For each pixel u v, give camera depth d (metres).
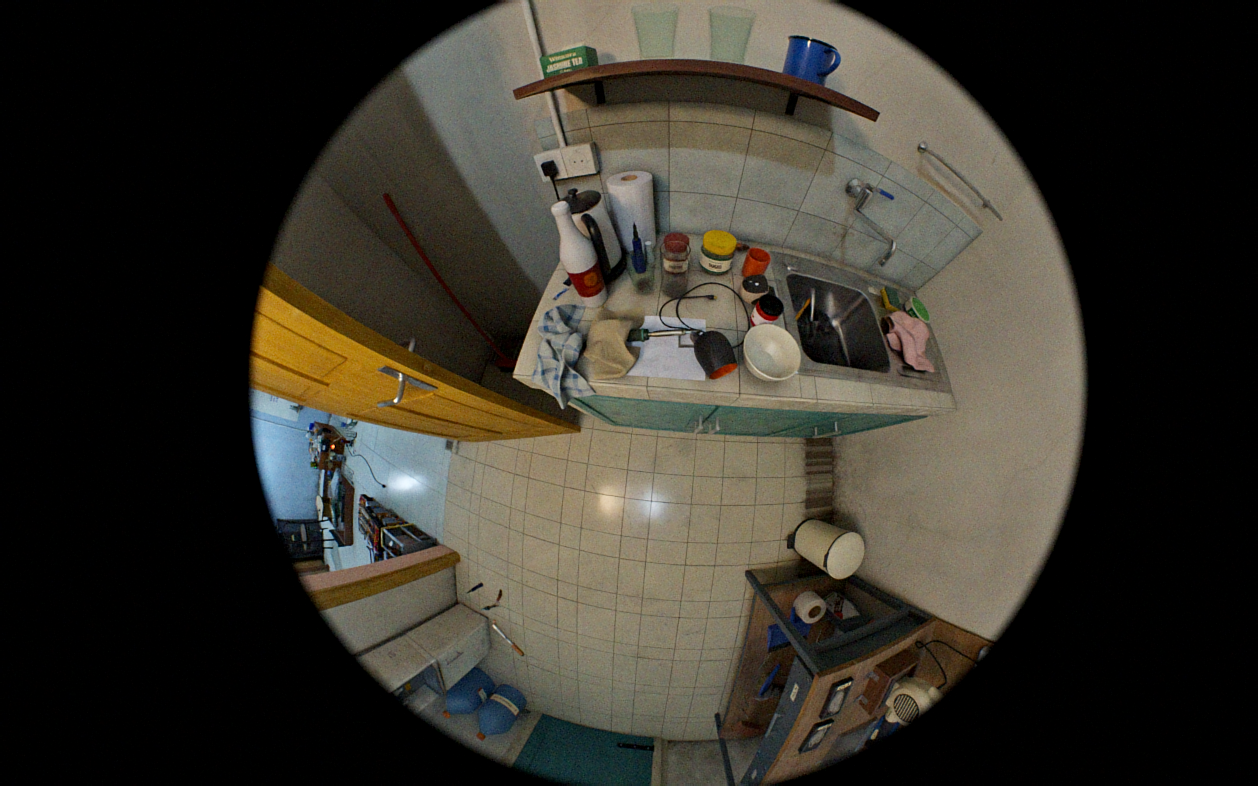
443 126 0.205
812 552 0.852
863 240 0.526
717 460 1.263
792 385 0.482
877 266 0.600
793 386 0.481
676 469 1.248
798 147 0.331
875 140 0.233
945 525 0.381
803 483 1.194
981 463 0.309
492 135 0.292
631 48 0.157
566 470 1.238
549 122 0.301
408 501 1.058
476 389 0.505
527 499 1.163
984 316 0.320
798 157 0.356
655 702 0.623
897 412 0.513
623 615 0.919
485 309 1.146
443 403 0.511
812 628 0.678
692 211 0.585
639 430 1.327
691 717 0.548
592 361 0.505
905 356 0.499
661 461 1.264
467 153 0.314
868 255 0.573
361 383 0.263
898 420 0.653
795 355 0.449
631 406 0.696
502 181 0.440
